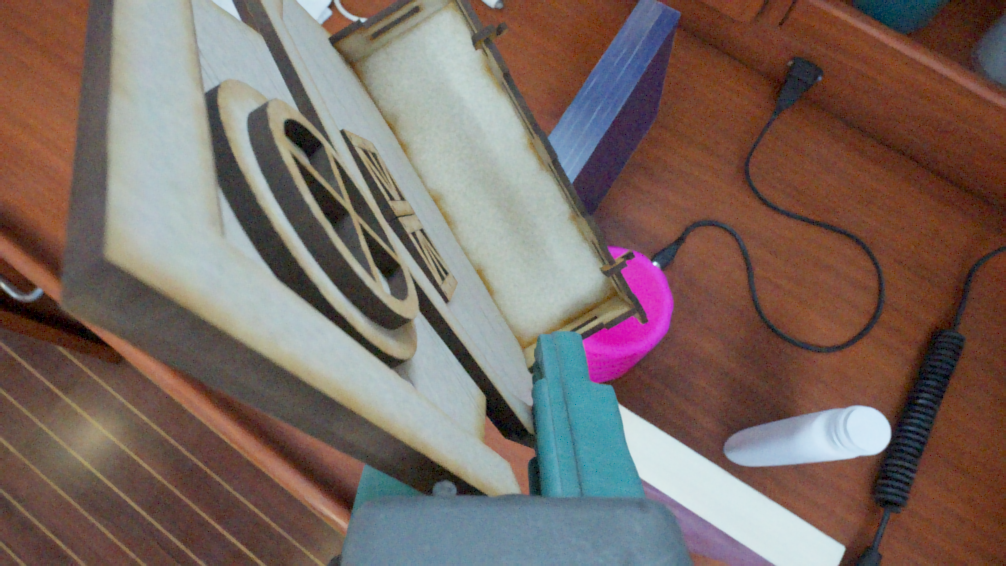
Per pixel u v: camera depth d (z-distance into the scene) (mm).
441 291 136
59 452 1182
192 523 1148
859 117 508
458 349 124
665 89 522
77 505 1153
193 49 67
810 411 440
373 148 157
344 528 385
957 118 456
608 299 275
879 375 450
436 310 118
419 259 135
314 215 65
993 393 448
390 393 66
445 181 265
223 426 402
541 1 548
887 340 458
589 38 537
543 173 266
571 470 107
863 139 512
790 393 444
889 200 495
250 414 430
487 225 269
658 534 55
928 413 423
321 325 58
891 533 416
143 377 1230
